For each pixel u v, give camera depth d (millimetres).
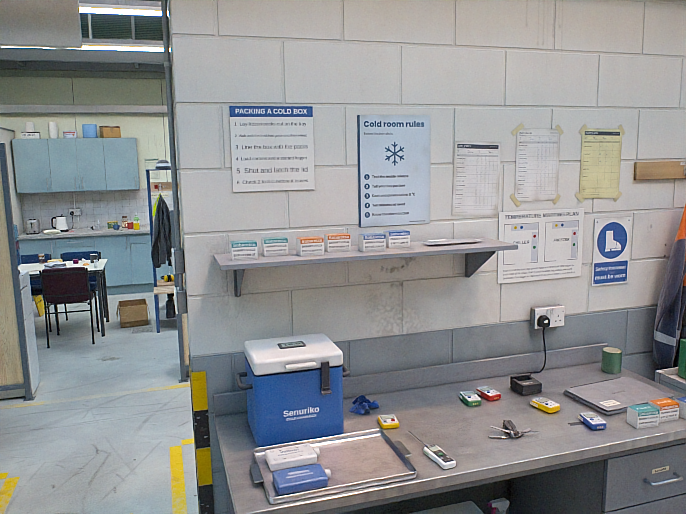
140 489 3349
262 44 2068
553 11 2387
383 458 1847
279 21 2074
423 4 2219
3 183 4377
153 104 8595
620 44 2499
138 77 8451
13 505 3204
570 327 2636
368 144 2233
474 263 2375
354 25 2154
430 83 2273
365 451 1894
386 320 2364
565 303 2608
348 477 1740
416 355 2426
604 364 2540
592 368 2597
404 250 2128
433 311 2420
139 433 4049
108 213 8622
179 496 3272
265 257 2032
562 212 2528
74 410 4445
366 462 1825
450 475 1749
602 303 2669
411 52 2233
